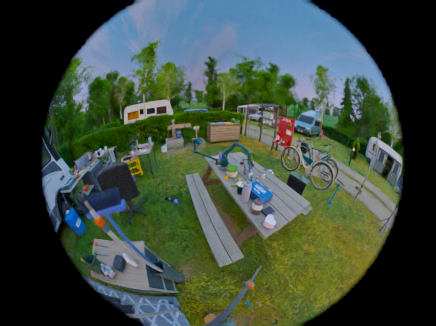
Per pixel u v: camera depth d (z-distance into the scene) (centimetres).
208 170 191.3
